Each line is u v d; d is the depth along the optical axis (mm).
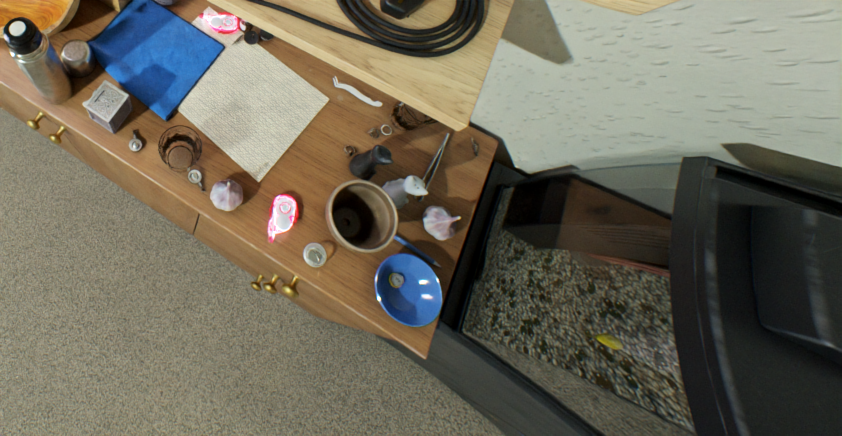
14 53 755
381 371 1403
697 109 668
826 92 607
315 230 832
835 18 547
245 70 965
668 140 727
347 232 823
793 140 665
